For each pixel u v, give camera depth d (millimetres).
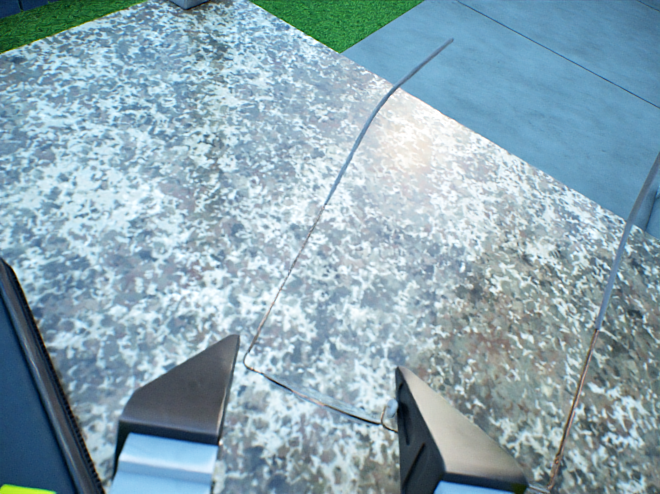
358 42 2216
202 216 289
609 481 244
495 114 2102
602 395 274
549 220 355
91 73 343
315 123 364
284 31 431
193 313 250
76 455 168
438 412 167
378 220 318
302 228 300
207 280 264
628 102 2430
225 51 394
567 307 308
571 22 2877
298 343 253
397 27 2380
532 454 244
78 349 227
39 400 171
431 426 157
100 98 330
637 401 277
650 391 283
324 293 275
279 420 227
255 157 328
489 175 371
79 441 183
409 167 356
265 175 320
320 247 294
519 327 290
